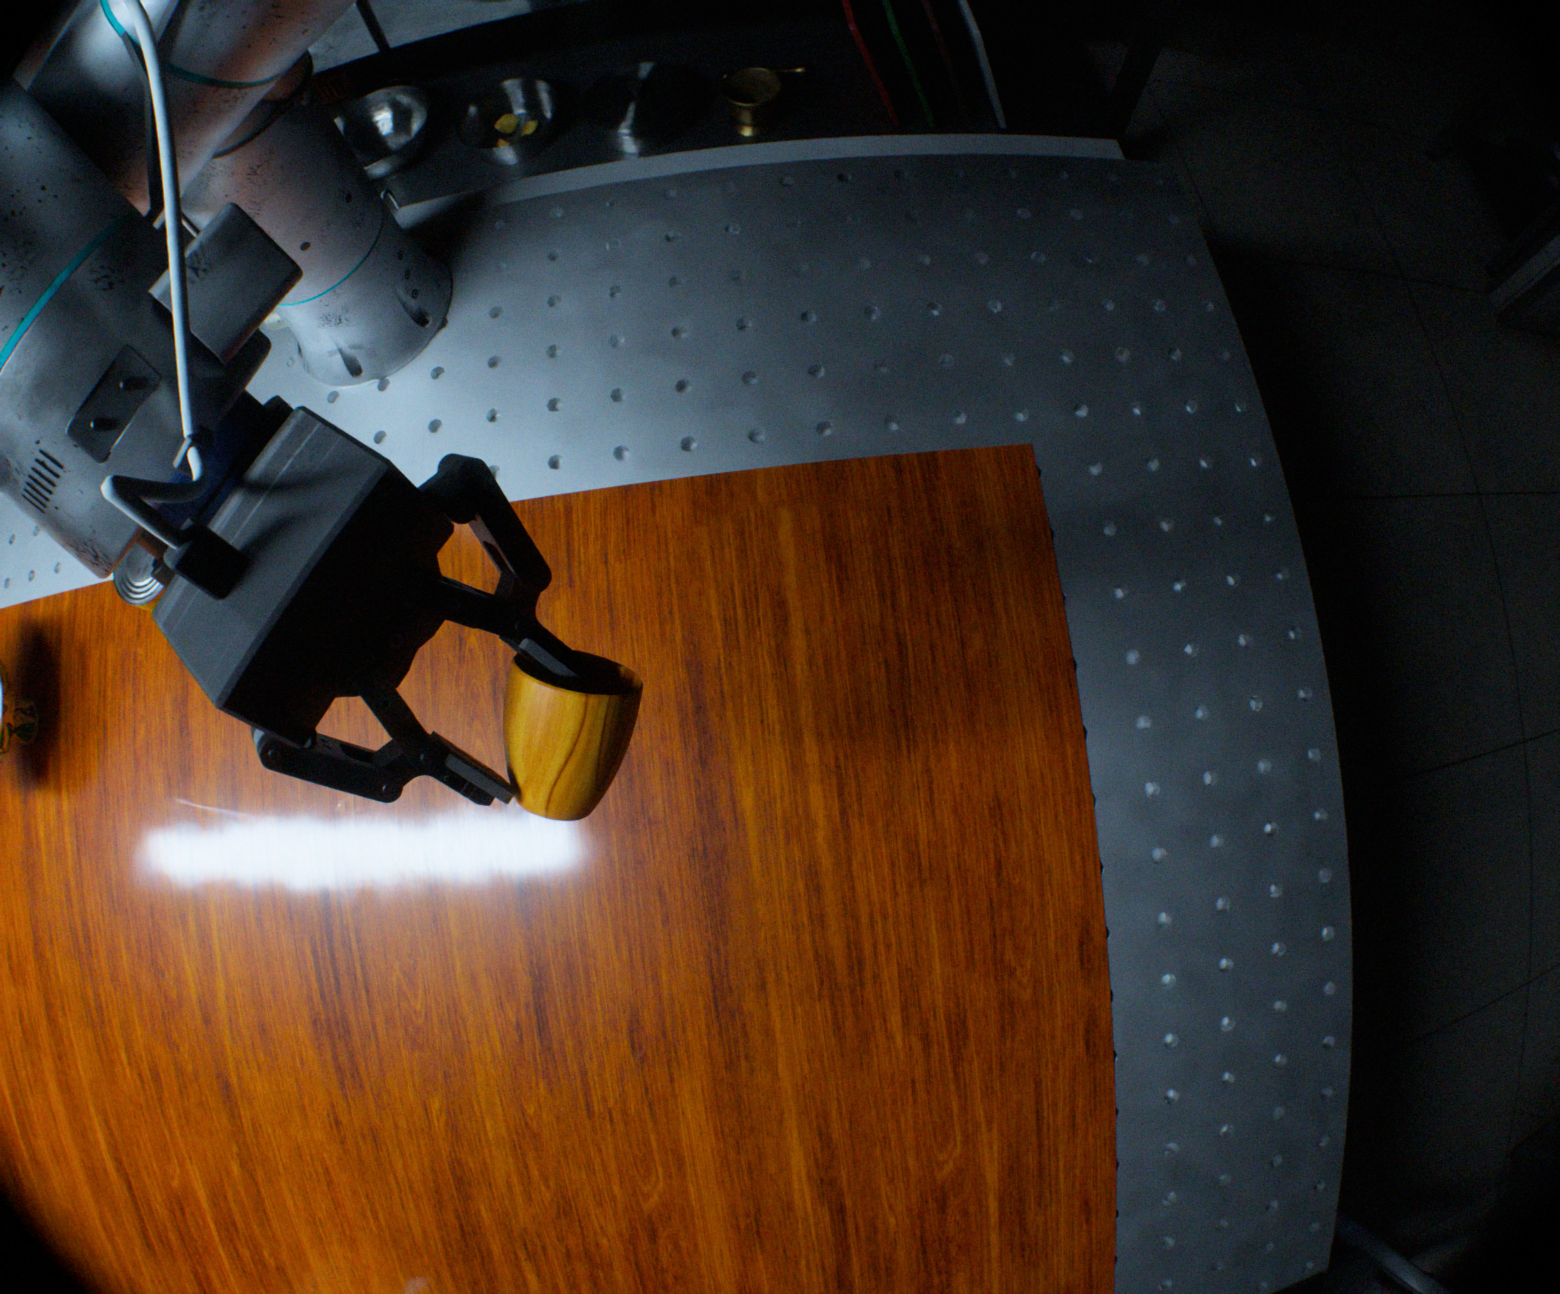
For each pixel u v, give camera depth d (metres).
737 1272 0.540
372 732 0.620
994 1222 0.546
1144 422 0.664
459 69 1.546
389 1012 0.579
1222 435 0.663
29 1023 0.559
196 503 0.217
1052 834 0.604
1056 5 1.852
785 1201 0.553
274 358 0.684
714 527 0.647
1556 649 1.513
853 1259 0.542
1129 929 0.591
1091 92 1.780
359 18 0.918
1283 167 1.750
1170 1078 0.567
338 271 0.550
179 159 0.213
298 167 0.445
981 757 0.615
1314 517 1.569
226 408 0.207
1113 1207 0.545
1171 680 0.625
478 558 0.644
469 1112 0.565
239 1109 0.557
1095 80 1.789
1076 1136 0.560
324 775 0.284
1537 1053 1.322
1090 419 0.664
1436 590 1.540
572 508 0.651
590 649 0.631
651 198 0.706
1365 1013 1.377
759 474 0.654
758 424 0.663
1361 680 1.506
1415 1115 1.319
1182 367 0.674
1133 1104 0.564
